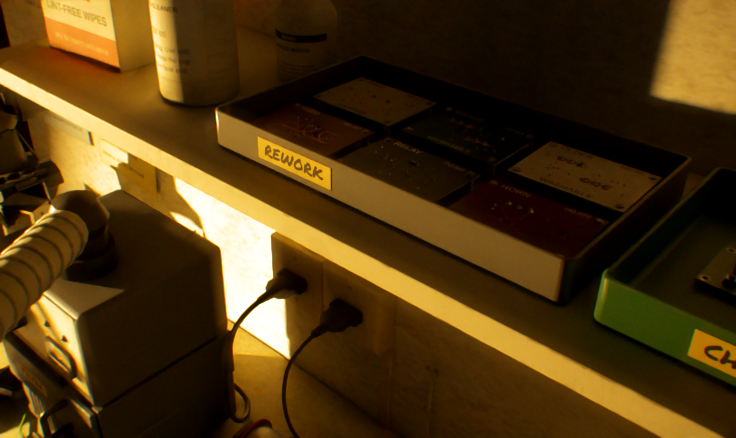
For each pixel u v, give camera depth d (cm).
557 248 42.8
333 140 54.5
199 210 103.4
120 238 80.9
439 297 41.9
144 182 110.0
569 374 37.6
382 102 60.6
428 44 66.3
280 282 86.6
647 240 41.5
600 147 53.6
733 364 34.9
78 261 73.3
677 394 35.2
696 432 33.8
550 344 38.1
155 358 78.3
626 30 53.9
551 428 73.7
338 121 57.4
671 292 41.5
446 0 63.3
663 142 55.1
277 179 52.7
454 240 44.0
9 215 112.6
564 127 55.0
